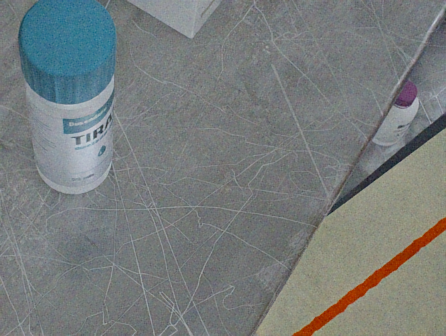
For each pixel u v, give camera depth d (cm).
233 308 40.7
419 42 45.5
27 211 41.4
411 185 91.0
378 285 87.6
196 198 42.2
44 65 32.6
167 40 44.5
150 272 40.9
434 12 46.1
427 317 86.9
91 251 41.0
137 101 43.4
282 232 42.0
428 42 45.8
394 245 89.0
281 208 42.3
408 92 86.0
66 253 40.9
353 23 45.6
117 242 41.2
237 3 45.4
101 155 39.3
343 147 43.5
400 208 90.2
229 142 43.1
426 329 86.5
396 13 45.9
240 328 40.5
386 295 87.3
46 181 41.4
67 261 40.8
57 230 41.2
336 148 43.4
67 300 40.3
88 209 41.6
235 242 41.6
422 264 88.5
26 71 33.7
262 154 43.1
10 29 44.1
